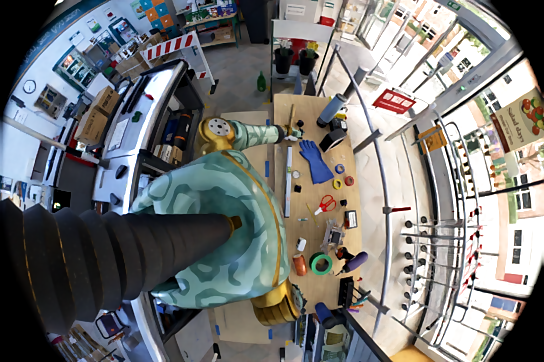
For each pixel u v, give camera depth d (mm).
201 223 110
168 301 132
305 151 819
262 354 1001
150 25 1846
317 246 707
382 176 633
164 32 2041
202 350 779
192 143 1496
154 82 875
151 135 760
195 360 612
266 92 1875
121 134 727
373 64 2356
